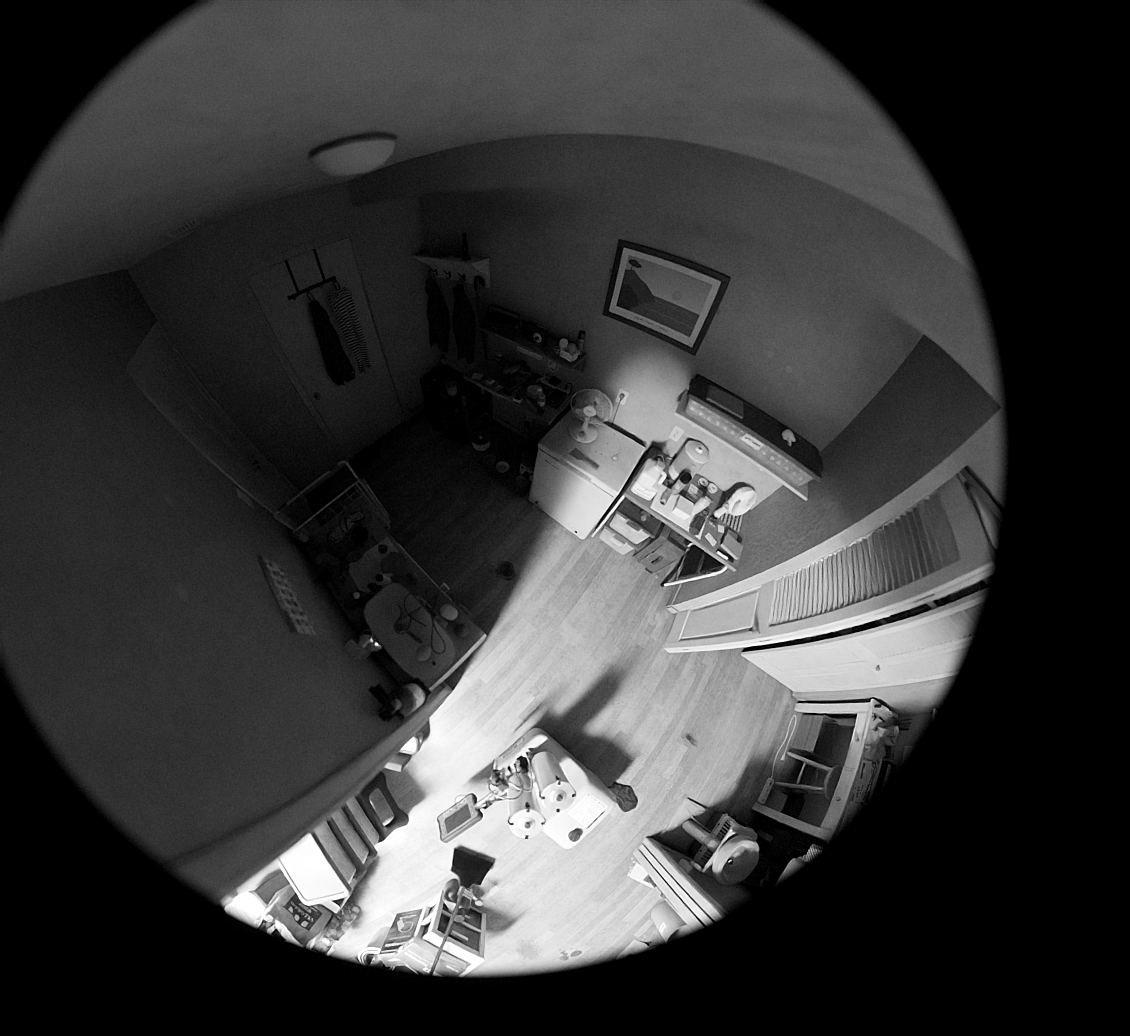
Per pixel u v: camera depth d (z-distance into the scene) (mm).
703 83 129
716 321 1039
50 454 175
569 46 130
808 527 761
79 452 250
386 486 2631
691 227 857
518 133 594
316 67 127
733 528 1327
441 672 992
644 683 1414
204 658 311
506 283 1851
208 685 272
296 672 534
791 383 884
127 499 352
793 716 889
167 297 950
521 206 1359
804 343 750
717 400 1104
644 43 95
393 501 2521
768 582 937
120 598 217
